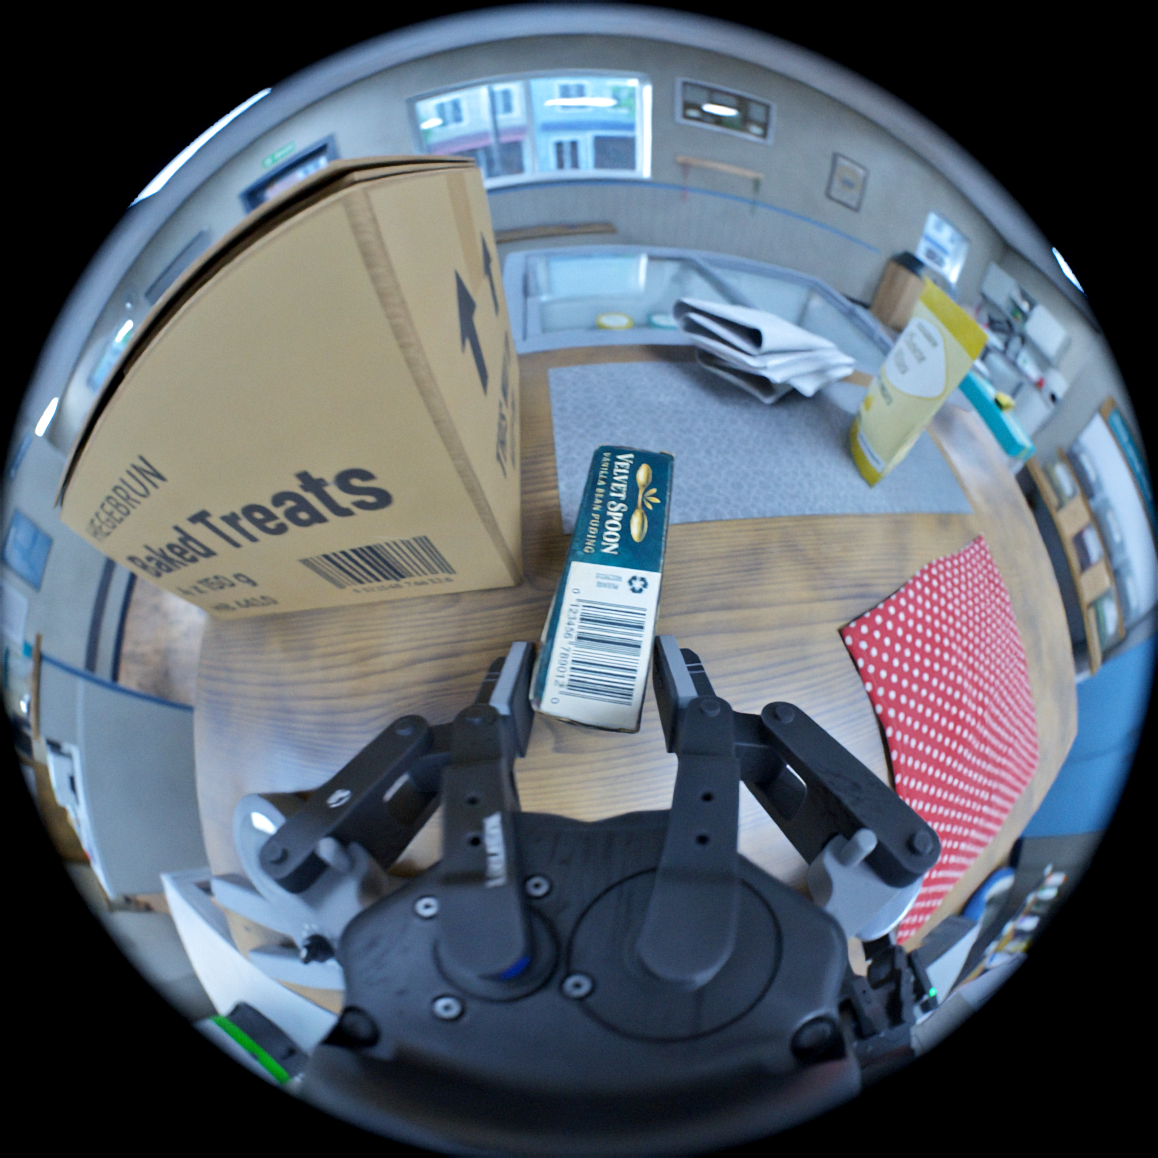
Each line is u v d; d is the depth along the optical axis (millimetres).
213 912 129
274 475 94
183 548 111
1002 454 1522
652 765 172
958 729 147
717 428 258
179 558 118
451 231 81
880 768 153
